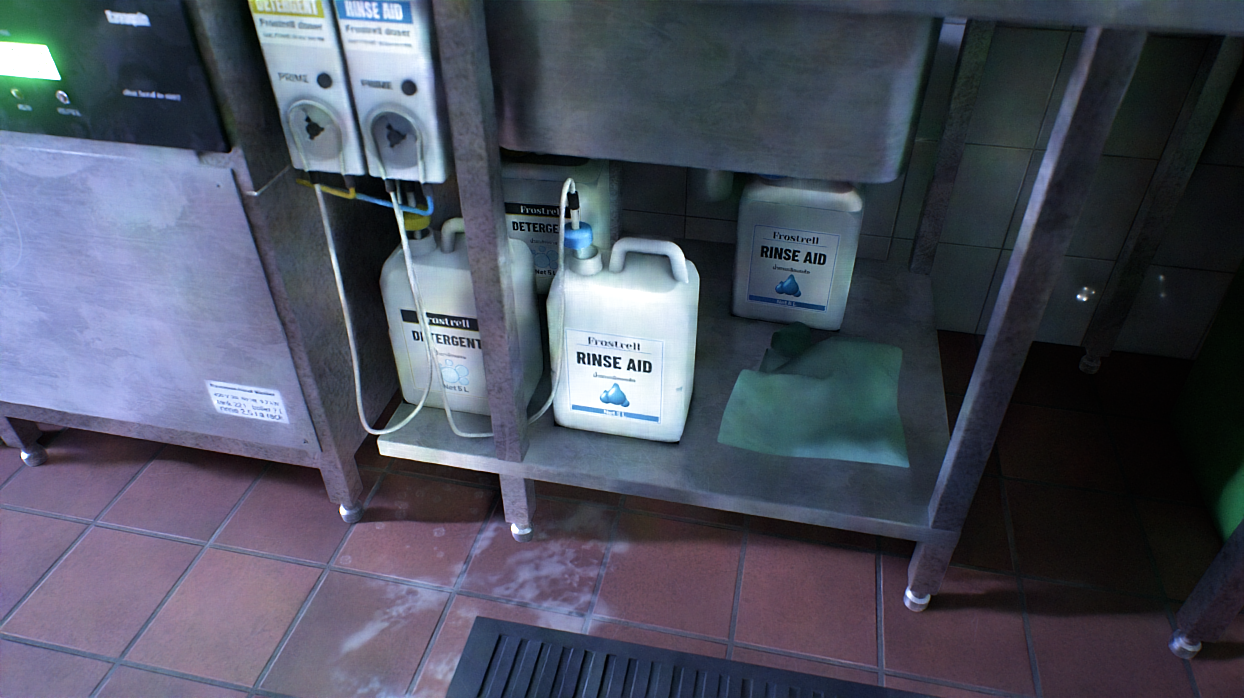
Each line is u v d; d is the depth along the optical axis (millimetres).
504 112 950
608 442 1197
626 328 1076
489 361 1060
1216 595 1042
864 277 1531
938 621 1173
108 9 807
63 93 877
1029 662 1124
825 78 849
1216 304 1548
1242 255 1482
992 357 900
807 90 860
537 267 1443
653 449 1186
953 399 1539
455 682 1100
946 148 1387
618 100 911
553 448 1188
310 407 1117
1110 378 1585
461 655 1131
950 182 1421
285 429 1151
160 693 1090
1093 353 1563
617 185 1560
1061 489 1366
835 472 1151
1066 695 1087
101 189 955
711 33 845
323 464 1187
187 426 1194
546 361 1341
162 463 1414
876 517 1088
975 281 1623
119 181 942
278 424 1147
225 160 898
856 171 904
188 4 795
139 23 809
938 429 1217
